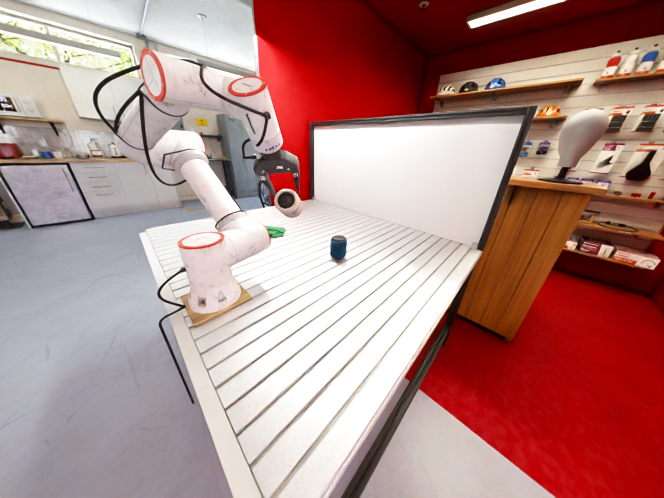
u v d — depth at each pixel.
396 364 0.493
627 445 0.949
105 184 3.227
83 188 3.080
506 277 1.328
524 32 2.133
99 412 0.979
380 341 0.550
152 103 0.418
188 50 3.791
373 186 1.494
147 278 1.939
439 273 0.873
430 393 1.119
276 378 0.451
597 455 0.913
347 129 1.520
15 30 2.236
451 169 1.117
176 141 0.680
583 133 0.916
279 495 0.300
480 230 1.098
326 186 1.840
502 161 0.961
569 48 1.970
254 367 0.471
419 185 1.260
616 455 0.915
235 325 0.578
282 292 0.716
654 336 1.553
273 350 0.512
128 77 3.422
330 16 1.617
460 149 1.064
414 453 0.894
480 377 1.211
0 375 1.109
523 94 2.246
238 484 0.310
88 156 3.285
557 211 1.089
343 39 1.765
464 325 1.574
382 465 0.855
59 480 0.780
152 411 0.992
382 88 2.324
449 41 2.372
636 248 2.005
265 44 1.352
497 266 1.346
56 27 2.891
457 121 1.041
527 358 1.338
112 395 1.046
